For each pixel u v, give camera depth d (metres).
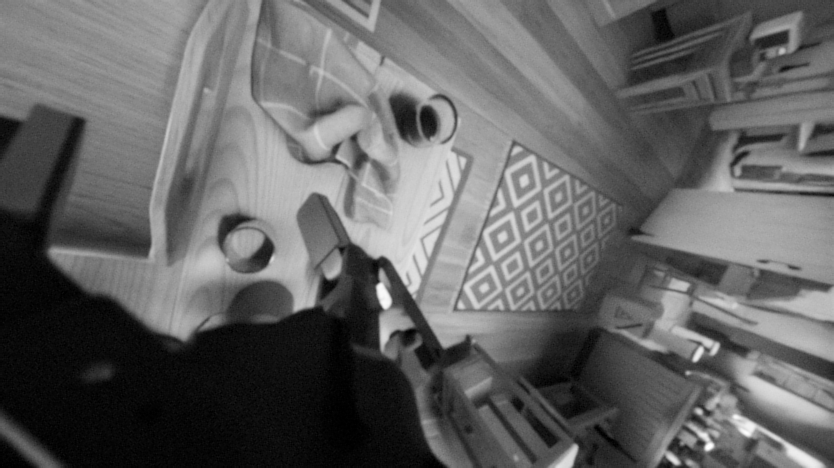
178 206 0.208
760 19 1.381
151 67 0.206
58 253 0.218
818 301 2.995
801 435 4.367
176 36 0.207
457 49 1.102
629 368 2.463
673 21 1.562
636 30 1.640
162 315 0.268
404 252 0.394
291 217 0.300
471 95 1.205
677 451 2.249
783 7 1.282
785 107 2.198
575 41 1.416
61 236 0.203
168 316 0.271
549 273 2.044
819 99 2.057
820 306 2.977
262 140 0.263
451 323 1.655
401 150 0.340
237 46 0.225
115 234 0.226
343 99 0.268
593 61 1.536
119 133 0.209
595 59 1.539
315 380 0.051
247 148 0.259
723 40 1.314
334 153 0.298
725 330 5.352
